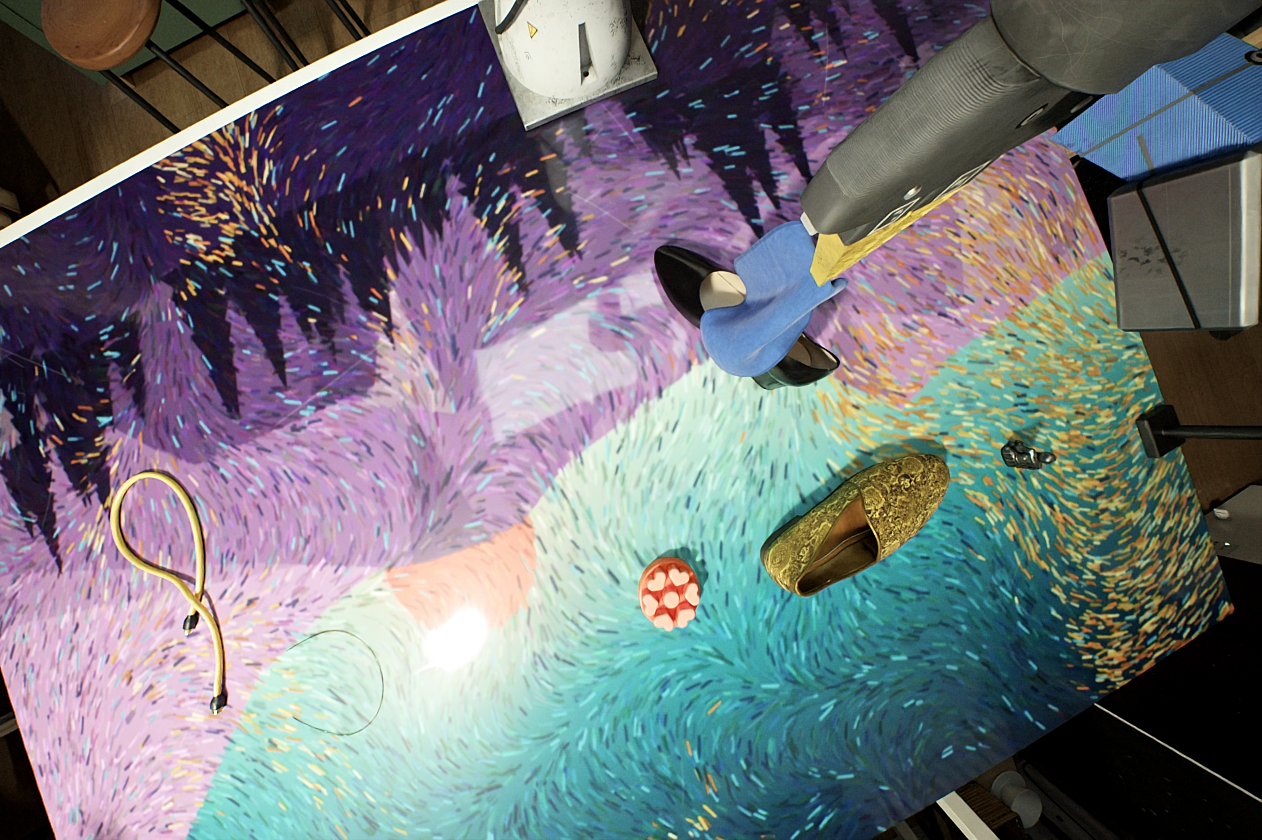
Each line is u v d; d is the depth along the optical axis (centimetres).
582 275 42.0
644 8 43.5
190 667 39.8
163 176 42.1
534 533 40.9
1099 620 41.0
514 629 40.5
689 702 40.3
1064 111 10.8
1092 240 42.9
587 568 40.8
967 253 42.6
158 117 81.0
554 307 41.9
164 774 39.3
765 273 30.8
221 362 41.3
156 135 128.6
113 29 64.1
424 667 40.2
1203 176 6.5
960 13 43.9
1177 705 77.6
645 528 41.0
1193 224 6.8
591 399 41.5
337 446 41.0
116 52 64.4
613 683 40.3
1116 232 8.1
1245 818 65.6
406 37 43.1
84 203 41.9
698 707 40.3
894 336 42.1
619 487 41.2
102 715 39.5
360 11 131.1
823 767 40.1
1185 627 41.0
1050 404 42.0
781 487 41.3
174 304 41.5
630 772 39.9
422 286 41.8
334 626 40.2
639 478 41.2
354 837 39.3
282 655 40.0
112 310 41.4
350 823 39.3
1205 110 6.5
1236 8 5.8
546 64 38.0
